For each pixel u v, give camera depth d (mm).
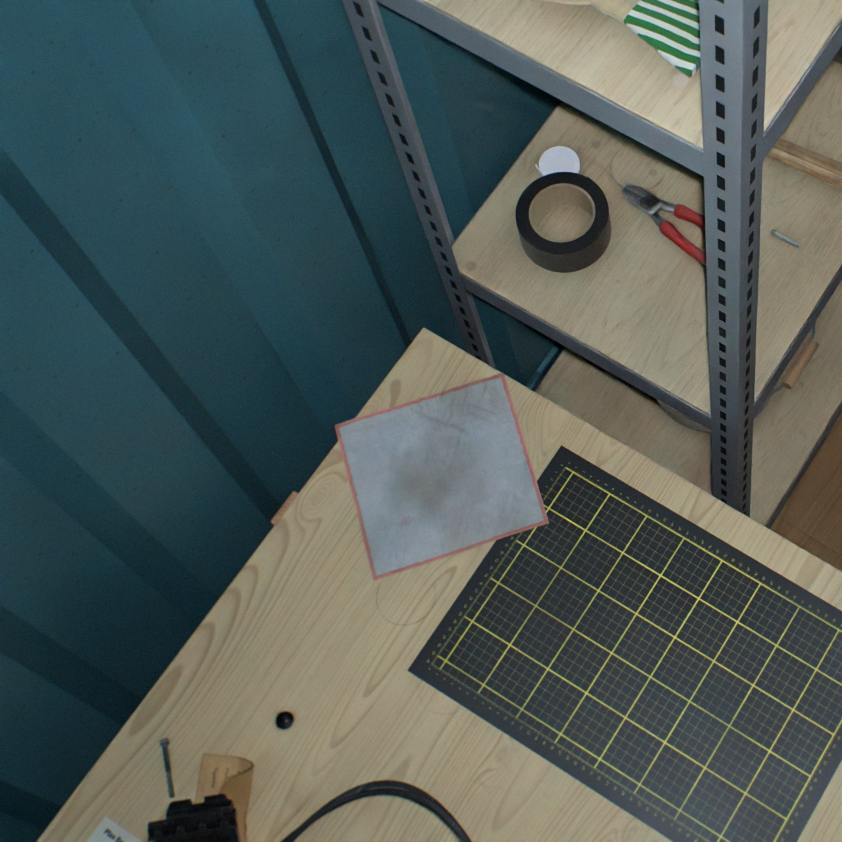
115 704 1872
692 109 1387
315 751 1707
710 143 1345
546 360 2601
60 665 1722
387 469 1837
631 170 2054
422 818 1679
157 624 1916
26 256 1312
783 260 2000
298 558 1796
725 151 1342
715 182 1398
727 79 1245
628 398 2569
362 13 1516
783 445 2536
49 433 1462
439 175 1971
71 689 1739
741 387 1789
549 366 2610
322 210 1711
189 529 1792
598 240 1964
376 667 1745
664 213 2028
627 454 1849
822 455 2636
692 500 1826
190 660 1748
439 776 1697
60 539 1634
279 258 1679
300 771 1699
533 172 2052
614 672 1741
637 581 1783
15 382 1380
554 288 1983
